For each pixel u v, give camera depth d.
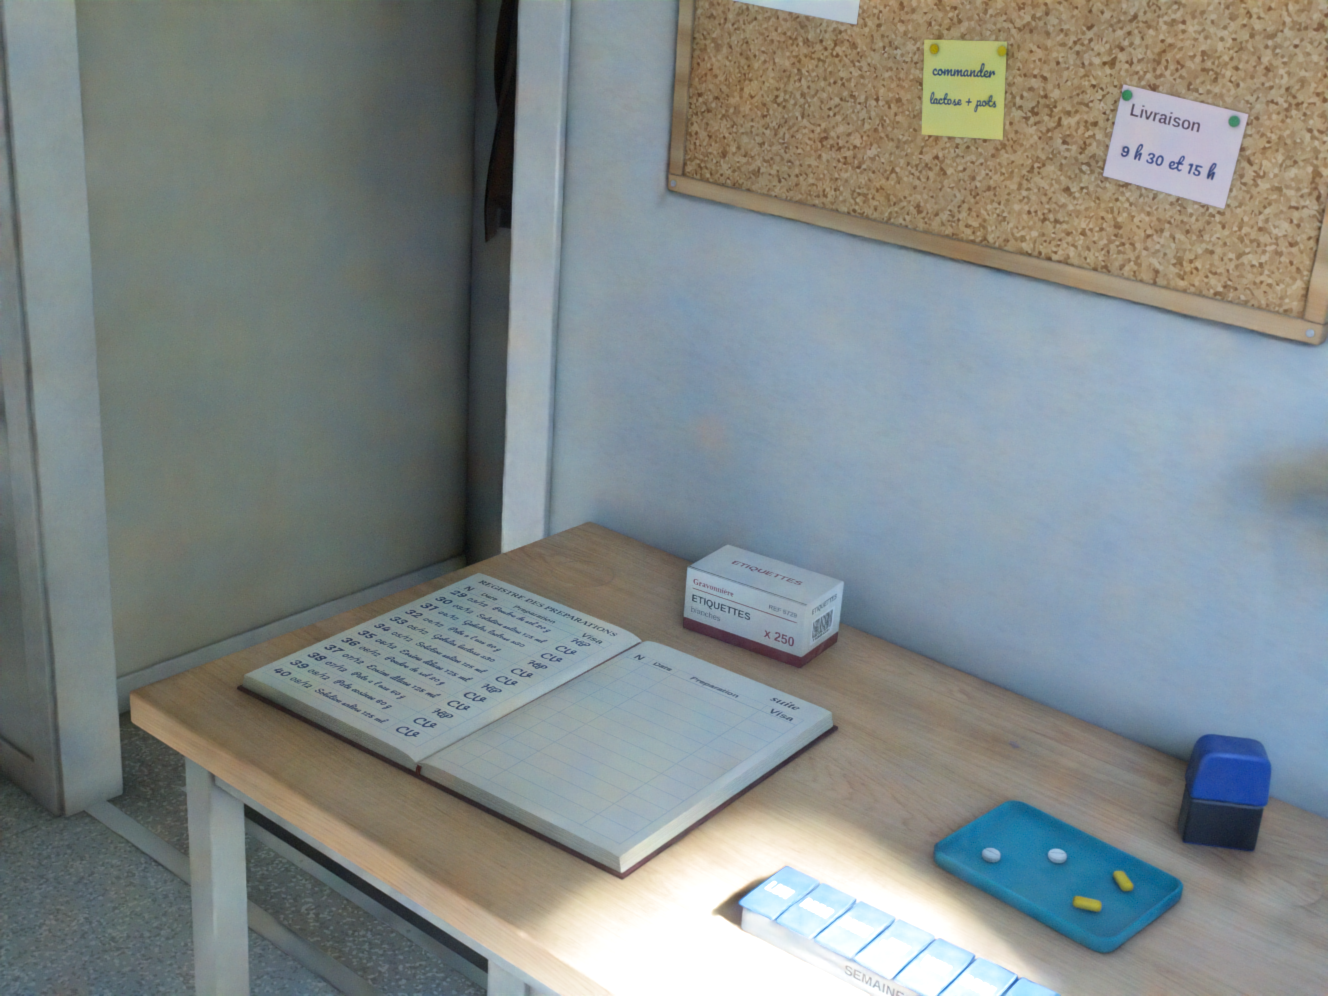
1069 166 1.342
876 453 1.549
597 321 1.738
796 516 1.628
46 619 2.665
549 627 1.532
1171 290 1.308
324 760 1.329
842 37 1.450
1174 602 1.389
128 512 3.005
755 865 1.232
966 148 1.398
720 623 1.558
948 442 1.495
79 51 2.684
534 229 1.748
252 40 2.919
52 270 2.487
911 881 1.226
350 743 1.350
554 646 1.498
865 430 1.551
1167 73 1.272
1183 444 1.351
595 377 1.759
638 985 1.098
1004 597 1.496
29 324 2.484
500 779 1.289
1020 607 1.487
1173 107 1.274
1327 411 1.269
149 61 2.782
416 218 3.319
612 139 1.665
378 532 3.486
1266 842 1.304
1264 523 1.323
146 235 2.871
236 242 3.014
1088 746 1.425
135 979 2.426
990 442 1.467
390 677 1.427
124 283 2.866
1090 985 1.128
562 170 1.713
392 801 1.281
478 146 3.366
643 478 1.749
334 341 3.251
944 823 1.300
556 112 1.689
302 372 3.213
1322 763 1.339
